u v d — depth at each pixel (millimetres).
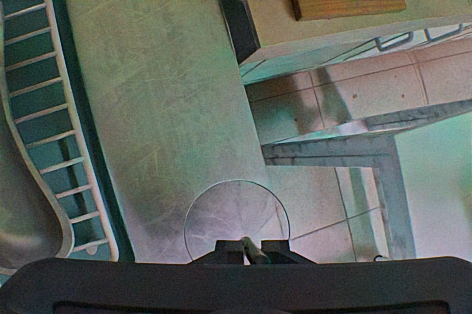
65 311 152
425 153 507
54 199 274
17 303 142
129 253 346
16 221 298
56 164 308
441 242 512
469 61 1469
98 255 343
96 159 344
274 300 157
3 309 132
